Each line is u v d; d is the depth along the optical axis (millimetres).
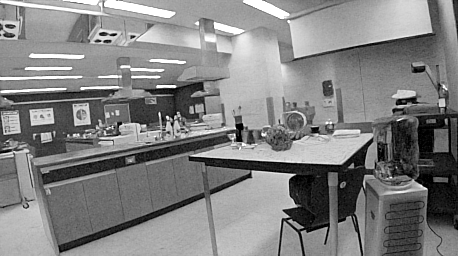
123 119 10992
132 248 2134
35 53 4006
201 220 2703
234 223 2549
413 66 2108
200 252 2020
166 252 2049
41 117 8309
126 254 2023
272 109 4629
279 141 1556
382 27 2833
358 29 3047
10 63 4224
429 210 1791
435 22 2667
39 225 2652
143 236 2381
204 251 2032
